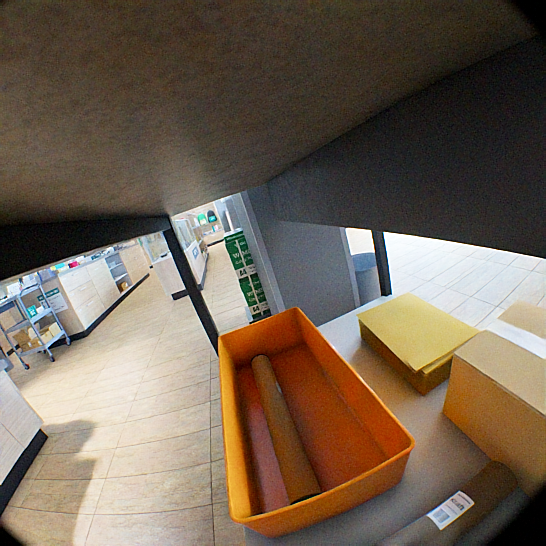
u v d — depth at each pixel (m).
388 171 0.217
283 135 0.204
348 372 0.453
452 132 0.127
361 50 0.075
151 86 0.067
